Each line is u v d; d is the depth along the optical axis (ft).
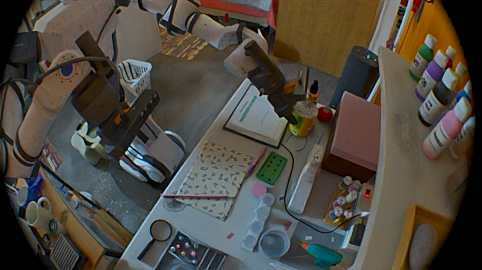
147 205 3.681
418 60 0.898
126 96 2.621
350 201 1.812
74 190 2.855
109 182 4.491
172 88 6.375
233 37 1.980
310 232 1.720
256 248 1.661
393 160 0.668
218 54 7.403
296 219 1.812
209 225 1.793
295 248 1.629
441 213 0.493
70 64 0.836
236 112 2.544
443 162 0.634
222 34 1.842
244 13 7.327
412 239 0.439
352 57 2.378
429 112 0.708
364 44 5.285
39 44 1.120
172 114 5.754
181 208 1.885
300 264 1.540
